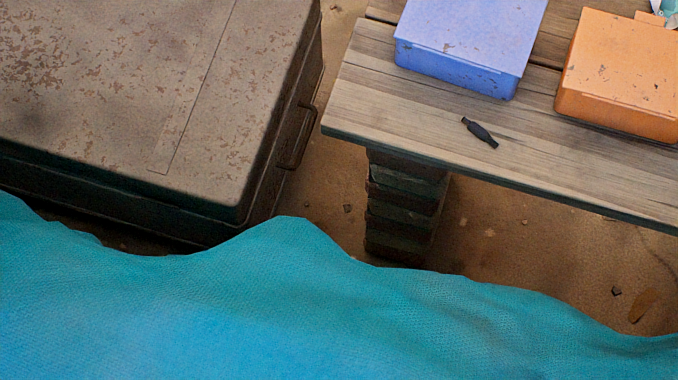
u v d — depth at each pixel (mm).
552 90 1040
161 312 634
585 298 1711
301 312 631
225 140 1413
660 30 990
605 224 1756
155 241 1750
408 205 1441
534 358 680
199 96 1436
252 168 1405
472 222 1758
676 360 670
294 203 1772
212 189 1388
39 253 702
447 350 637
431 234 1583
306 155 1803
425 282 714
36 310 648
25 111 1430
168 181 1392
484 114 1031
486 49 984
